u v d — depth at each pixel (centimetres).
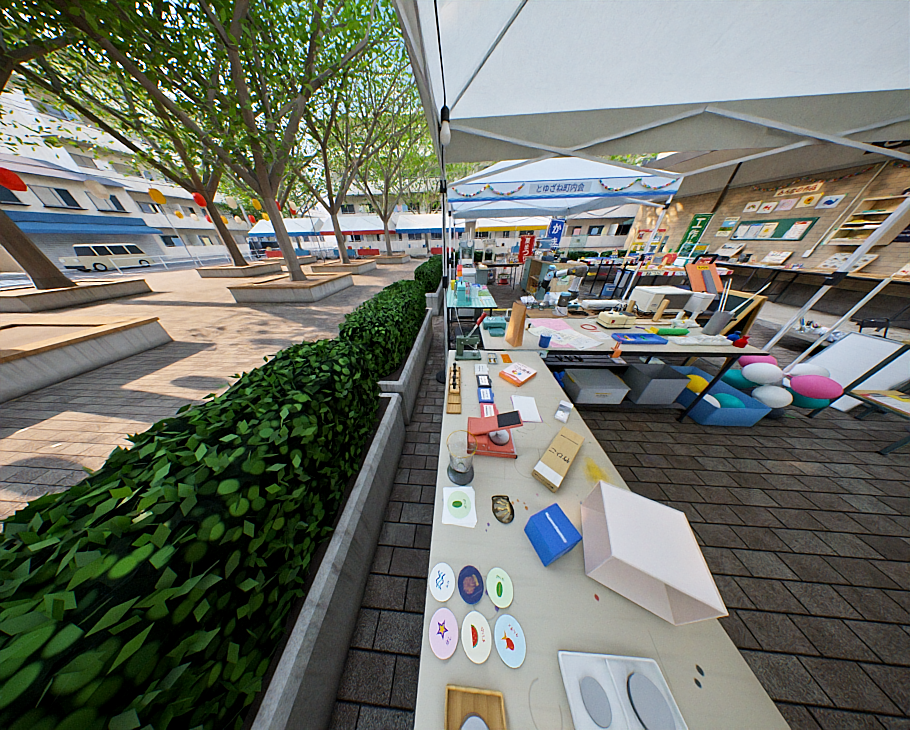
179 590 32.3
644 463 134.6
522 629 38.6
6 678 23.4
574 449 66.5
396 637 77.9
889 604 82.2
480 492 59.5
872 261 327.7
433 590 42.6
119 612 27.4
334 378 74.7
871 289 328.1
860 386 163.5
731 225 498.3
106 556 31.7
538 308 207.9
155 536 32.5
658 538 38.6
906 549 96.1
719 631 38.0
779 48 87.5
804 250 392.4
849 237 346.9
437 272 397.3
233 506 41.3
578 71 96.8
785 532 102.4
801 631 77.3
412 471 133.3
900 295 306.5
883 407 135.9
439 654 36.1
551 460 63.4
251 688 43.3
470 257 402.0
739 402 158.2
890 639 75.2
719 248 511.0
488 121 118.9
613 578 41.8
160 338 307.6
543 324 170.0
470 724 29.6
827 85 101.5
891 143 313.6
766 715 31.3
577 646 36.9
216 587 38.3
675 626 38.6
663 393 158.3
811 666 70.9
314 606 56.4
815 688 67.5
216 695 38.5
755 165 459.9
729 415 152.9
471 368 115.6
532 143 120.1
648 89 103.9
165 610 30.9
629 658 34.9
